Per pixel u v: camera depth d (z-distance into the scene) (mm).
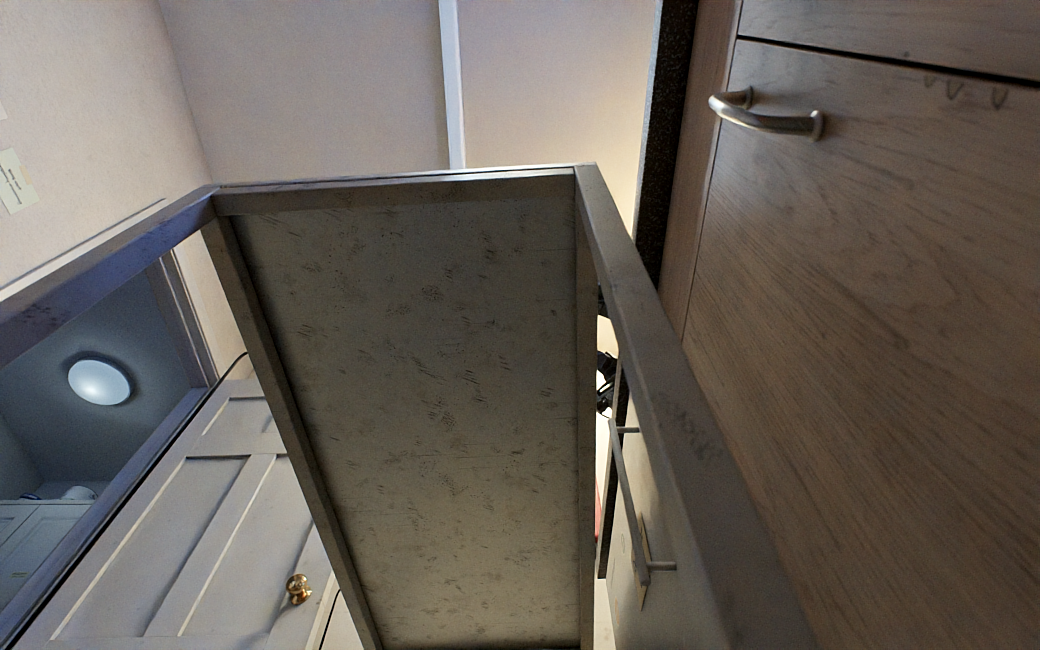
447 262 672
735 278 508
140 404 2868
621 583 927
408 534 935
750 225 474
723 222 538
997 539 228
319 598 1426
